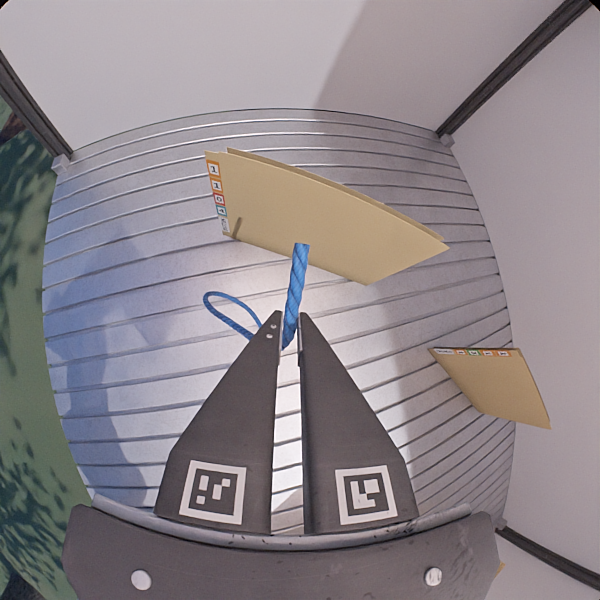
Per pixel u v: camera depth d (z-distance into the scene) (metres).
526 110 0.314
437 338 0.508
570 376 0.366
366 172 0.529
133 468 0.331
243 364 0.101
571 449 0.316
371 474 0.061
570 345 0.372
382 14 0.229
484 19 0.166
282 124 0.501
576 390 0.341
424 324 0.503
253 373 0.097
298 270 0.123
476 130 0.509
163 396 0.371
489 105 0.417
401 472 0.061
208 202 0.436
